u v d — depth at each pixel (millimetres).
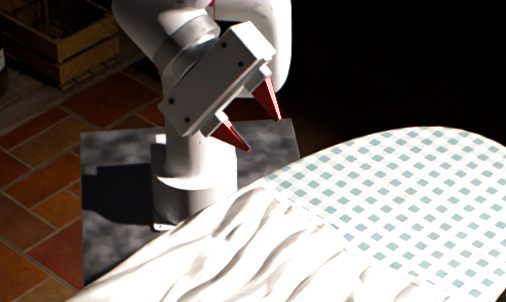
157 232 1916
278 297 1596
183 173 1881
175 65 1365
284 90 3537
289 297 1597
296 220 1703
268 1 1588
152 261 1625
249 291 1602
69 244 3042
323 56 3668
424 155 1820
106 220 1931
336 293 1606
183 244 1653
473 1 3932
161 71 1377
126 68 3589
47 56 3374
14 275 2956
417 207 1738
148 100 3479
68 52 3219
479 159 1820
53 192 3180
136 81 3543
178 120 1390
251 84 1358
